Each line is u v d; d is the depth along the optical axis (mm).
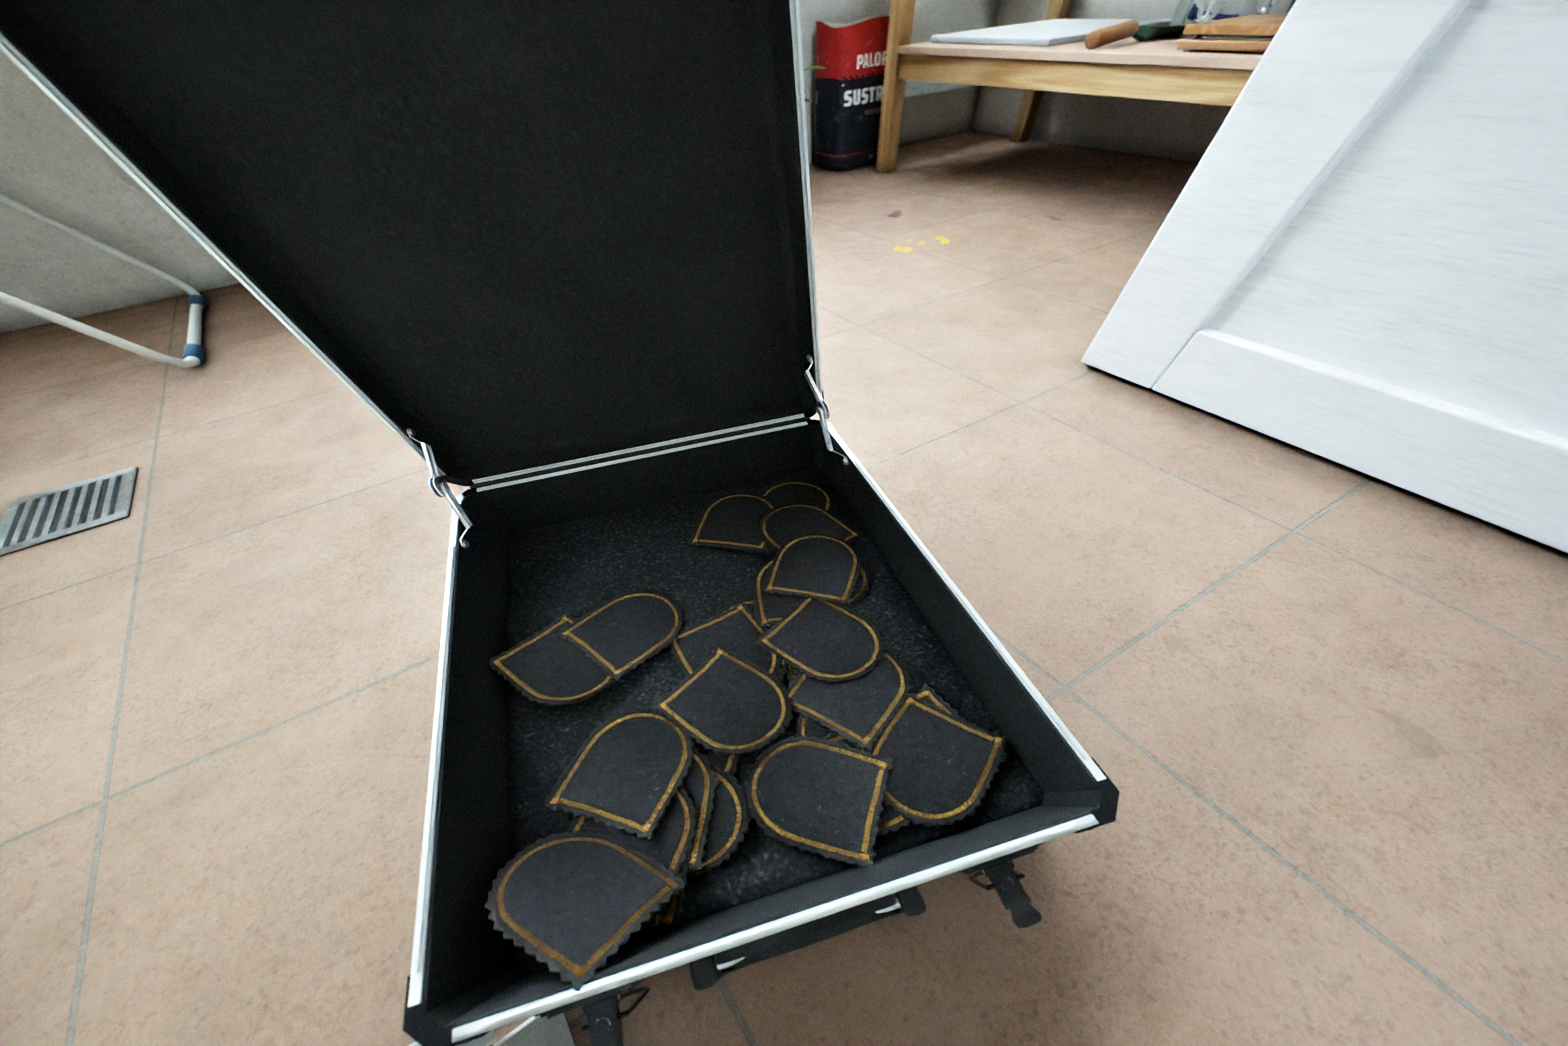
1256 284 479
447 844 237
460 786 261
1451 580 415
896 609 371
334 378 748
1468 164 351
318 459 614
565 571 416
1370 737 338
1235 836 305
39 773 371
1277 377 499
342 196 263
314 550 510
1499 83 324
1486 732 336
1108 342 609
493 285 314
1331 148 385
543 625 375
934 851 242
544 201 287
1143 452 541
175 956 294
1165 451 540
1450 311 397
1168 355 565
